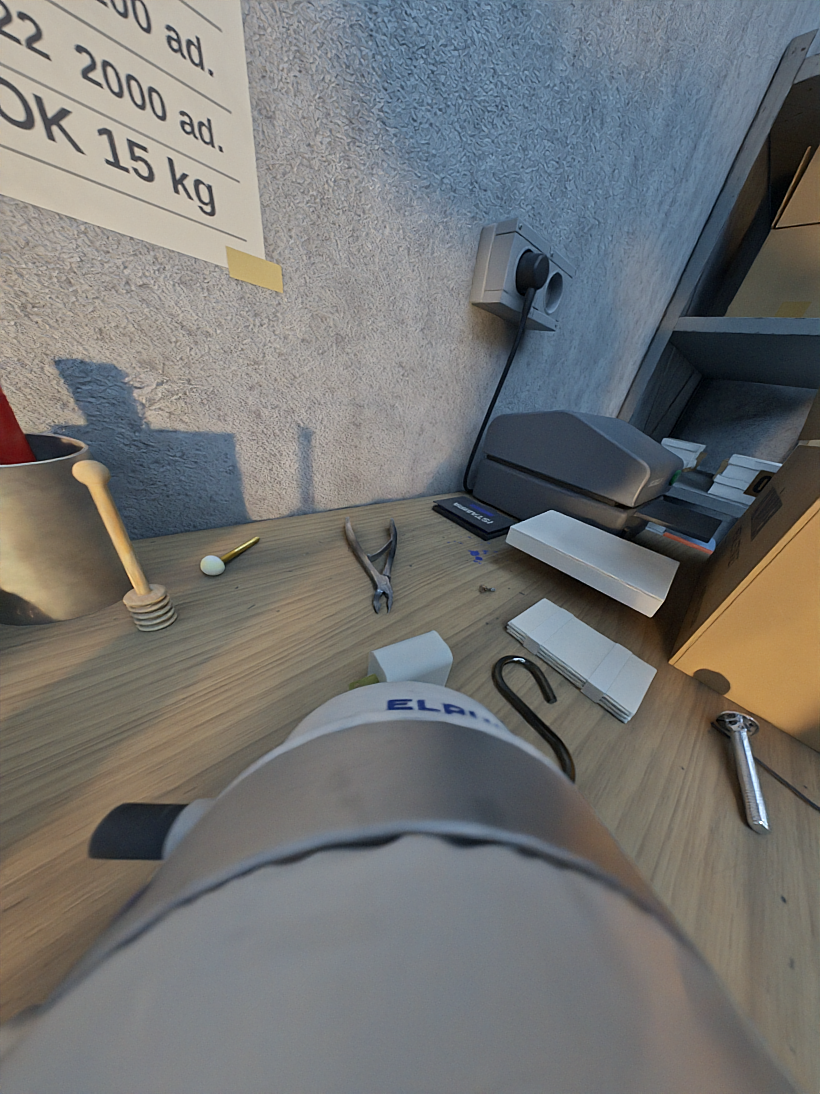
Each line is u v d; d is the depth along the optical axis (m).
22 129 0.158
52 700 0.150
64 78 0.158
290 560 0.283
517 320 0.420
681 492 0.816
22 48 0.148
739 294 0.717
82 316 0.198
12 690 0.150
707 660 0.230
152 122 0.180
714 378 1.291
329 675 0.187
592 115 0.364
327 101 0.221
